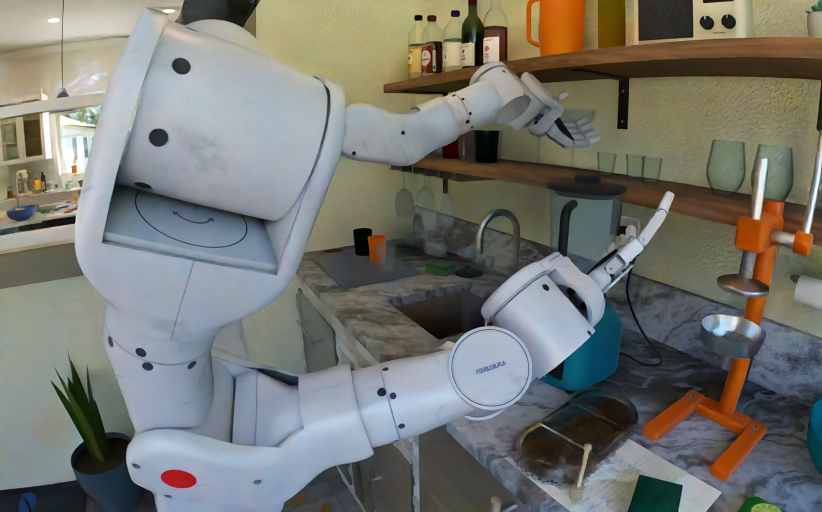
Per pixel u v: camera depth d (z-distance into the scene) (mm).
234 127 215
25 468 1357
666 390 831
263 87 225
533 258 1427
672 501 509
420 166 1566
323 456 355
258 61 231
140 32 180
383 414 362
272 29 1571
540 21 1058
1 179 4473
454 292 1487
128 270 212
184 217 250
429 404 368
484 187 1635
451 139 746
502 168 1185
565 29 1015
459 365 381
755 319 638
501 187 1550
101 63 5138
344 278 1524
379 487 1297
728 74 772
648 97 991
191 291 239
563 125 950
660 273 1042
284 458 330
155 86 186
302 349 1969
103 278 206
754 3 701
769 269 612
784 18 654
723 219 676
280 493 343
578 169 1188
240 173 229
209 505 413
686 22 742
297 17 1607
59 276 1324
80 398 1311
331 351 1497
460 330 1540
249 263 253
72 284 1390
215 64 207
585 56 878
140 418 284
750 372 823
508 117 792
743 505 488
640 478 565
